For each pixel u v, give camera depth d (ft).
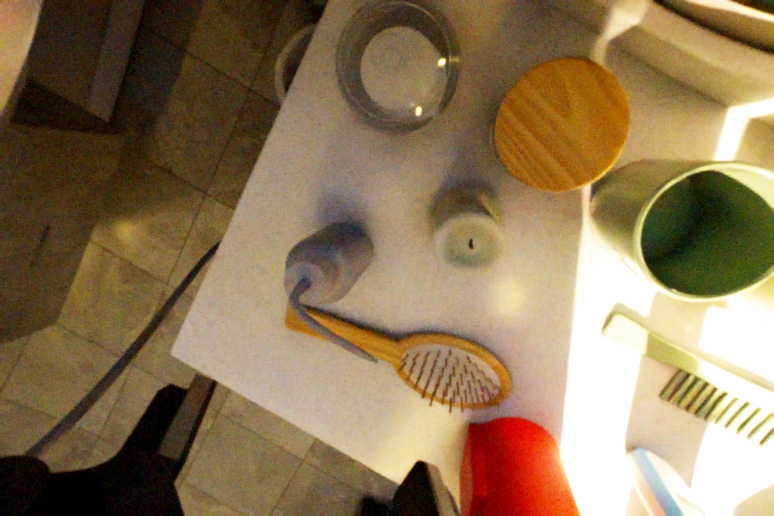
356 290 1.363
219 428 4.604
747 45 0.960
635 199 0.944
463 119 1.206
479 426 1.409
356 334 1.356
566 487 1.167
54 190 2.122
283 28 3.586
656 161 1.061
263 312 1.418
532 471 1.164
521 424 1.366
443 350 1.329
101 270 4.317
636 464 1.308
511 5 1.127
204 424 4.614
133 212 4.130
